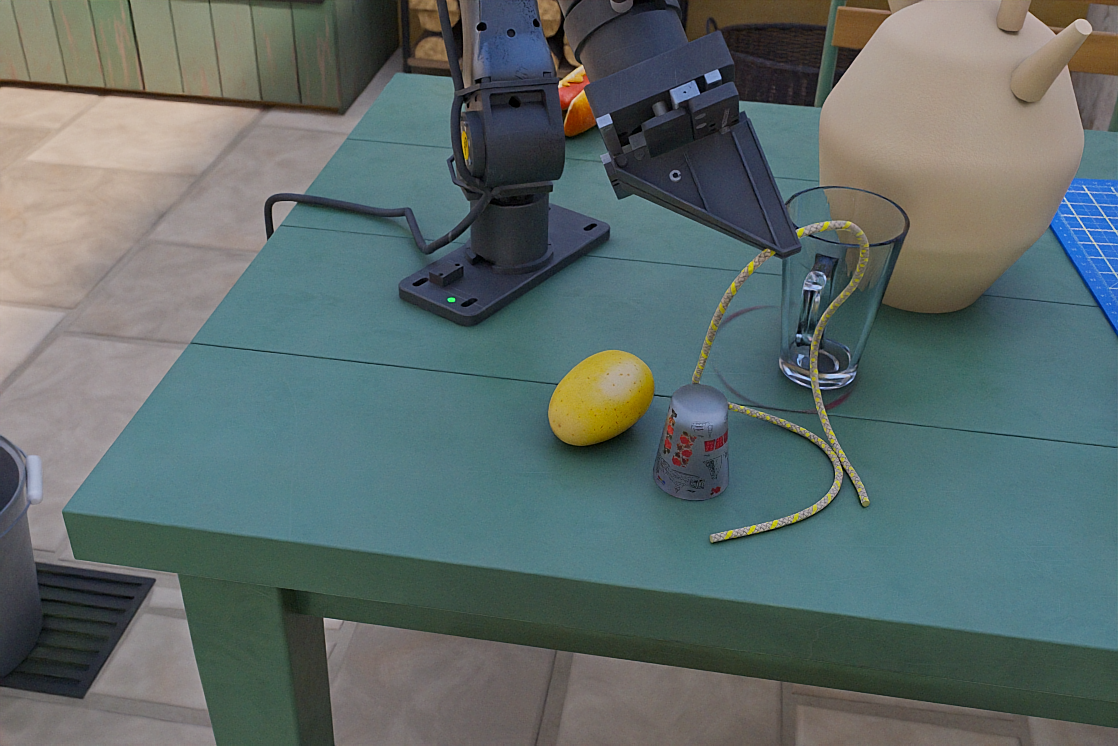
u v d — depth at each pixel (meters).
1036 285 0.941
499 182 0.857
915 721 1.527
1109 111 2.922
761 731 1.504
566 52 3.124
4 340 2.197
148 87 3.135
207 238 2.544
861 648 0.652
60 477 1.878
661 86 0.574
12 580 1.489
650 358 0.841
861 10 1.472
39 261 2.444
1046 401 0.809
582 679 1.566
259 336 0.852
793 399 0.804
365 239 0.977
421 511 0.700
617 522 0.697
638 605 0.661
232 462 0.734
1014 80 0.779
